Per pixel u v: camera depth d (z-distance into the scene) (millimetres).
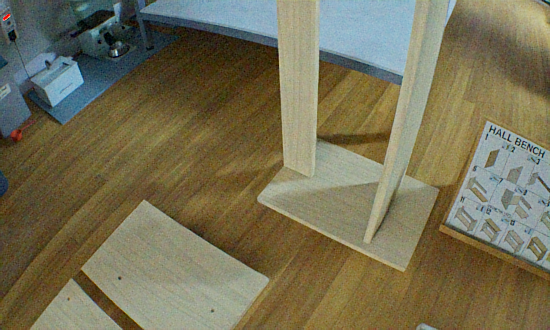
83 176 1057
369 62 1023
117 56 1544
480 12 1904
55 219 941
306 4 640
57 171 1075
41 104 1352
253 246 892
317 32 683
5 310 715
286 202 957
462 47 1556
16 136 1165
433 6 448
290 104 857
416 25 441
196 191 1010
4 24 1146
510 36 1703
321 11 1264
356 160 1049
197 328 729
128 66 1485
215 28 1252
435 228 906
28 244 875
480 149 817
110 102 1316
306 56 731
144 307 757
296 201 959
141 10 1390
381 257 840
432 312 751
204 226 932
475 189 840
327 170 1027
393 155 630
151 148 1130
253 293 789
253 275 820
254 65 1428
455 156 1076
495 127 788
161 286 796
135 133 1183
